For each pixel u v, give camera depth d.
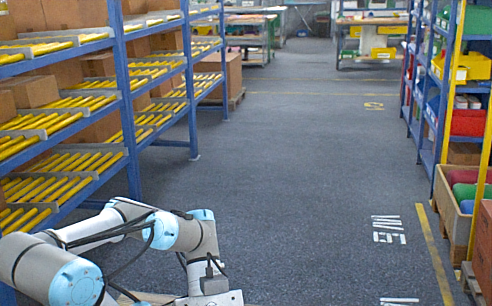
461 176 3.280
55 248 0.710
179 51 4.855
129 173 3.276
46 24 3.210
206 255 0.891
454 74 3.344
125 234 0.876
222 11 5.477
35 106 2.873
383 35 9.312
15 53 2.211
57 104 2.988
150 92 4.716
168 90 4.897
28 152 2.202
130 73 3.977
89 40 2.739
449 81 3.541
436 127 3.743
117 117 3.651
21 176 2.928
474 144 3.819
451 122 3.560
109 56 3.757
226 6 9.046
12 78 3.074
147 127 3.704
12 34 2.960
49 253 0.692
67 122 2.552
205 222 0.916
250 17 9.522
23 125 2.563
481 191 2.609
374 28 9.354
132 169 3.261
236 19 9.475
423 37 5.303
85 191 2.702
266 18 9.218
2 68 2.015
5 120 2.624
